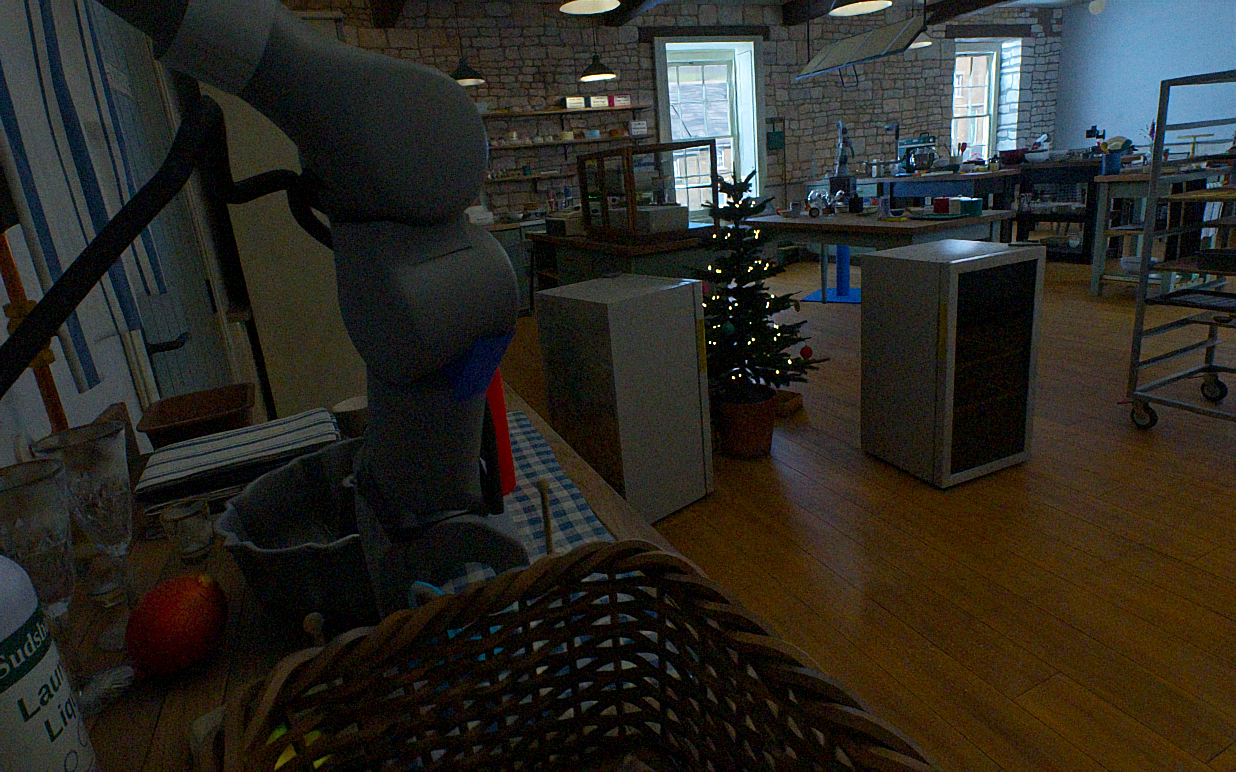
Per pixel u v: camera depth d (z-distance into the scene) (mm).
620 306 2218
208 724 464
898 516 2376
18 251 844
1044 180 6636
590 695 420
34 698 365
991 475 2598
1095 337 4165
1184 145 8691
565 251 4009
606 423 2351
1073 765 1383
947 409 2427
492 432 411
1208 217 4595
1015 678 1619
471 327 321
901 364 2588
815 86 8218
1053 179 6553
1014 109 9832
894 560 2126
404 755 369
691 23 7363
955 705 1559
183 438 942
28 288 851
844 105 8460
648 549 414
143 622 520
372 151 270
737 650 351
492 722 396
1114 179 4853
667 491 2491
